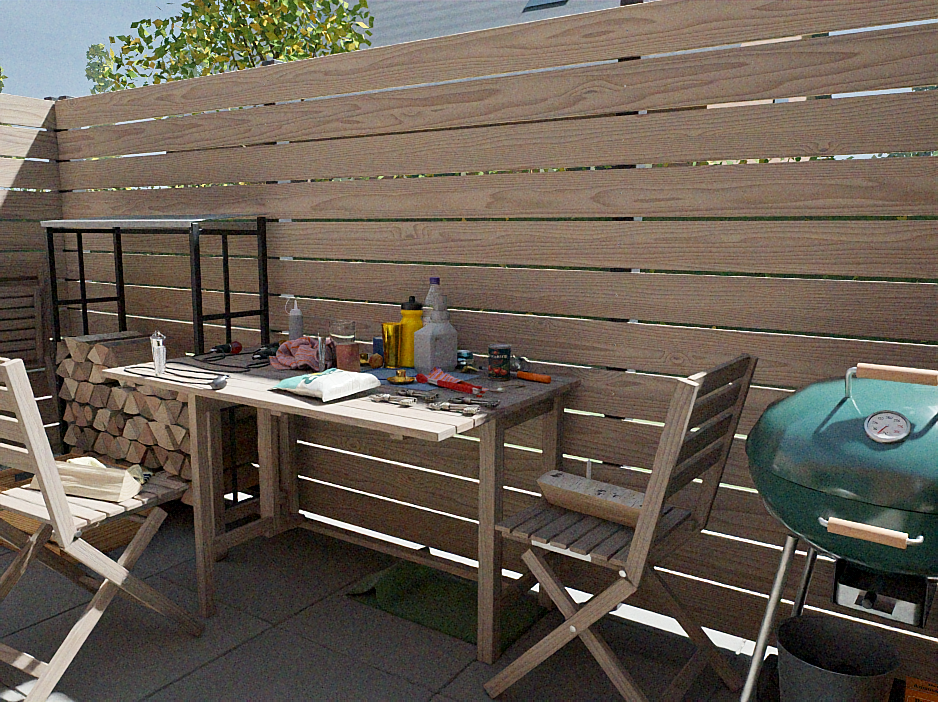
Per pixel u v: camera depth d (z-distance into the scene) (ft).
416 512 8.942
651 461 7.220
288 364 7.750
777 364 6.471
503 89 7.594
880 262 5.946
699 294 6.765
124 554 6.489
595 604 5.507
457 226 8.109
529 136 7.500
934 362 5.829
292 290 9.626
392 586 7.774
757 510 6.722
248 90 9.609
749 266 6.497
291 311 9.009
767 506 4.681
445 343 7.547
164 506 10.530
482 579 6.633
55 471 5.735
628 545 5.705
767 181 6.331
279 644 7.022
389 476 9.108
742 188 6.448
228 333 9.217
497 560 6.602
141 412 9.625
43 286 12.085
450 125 7.997
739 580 6.892
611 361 7.318
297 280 9.553
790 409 4.597
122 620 7.426
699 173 6.631
